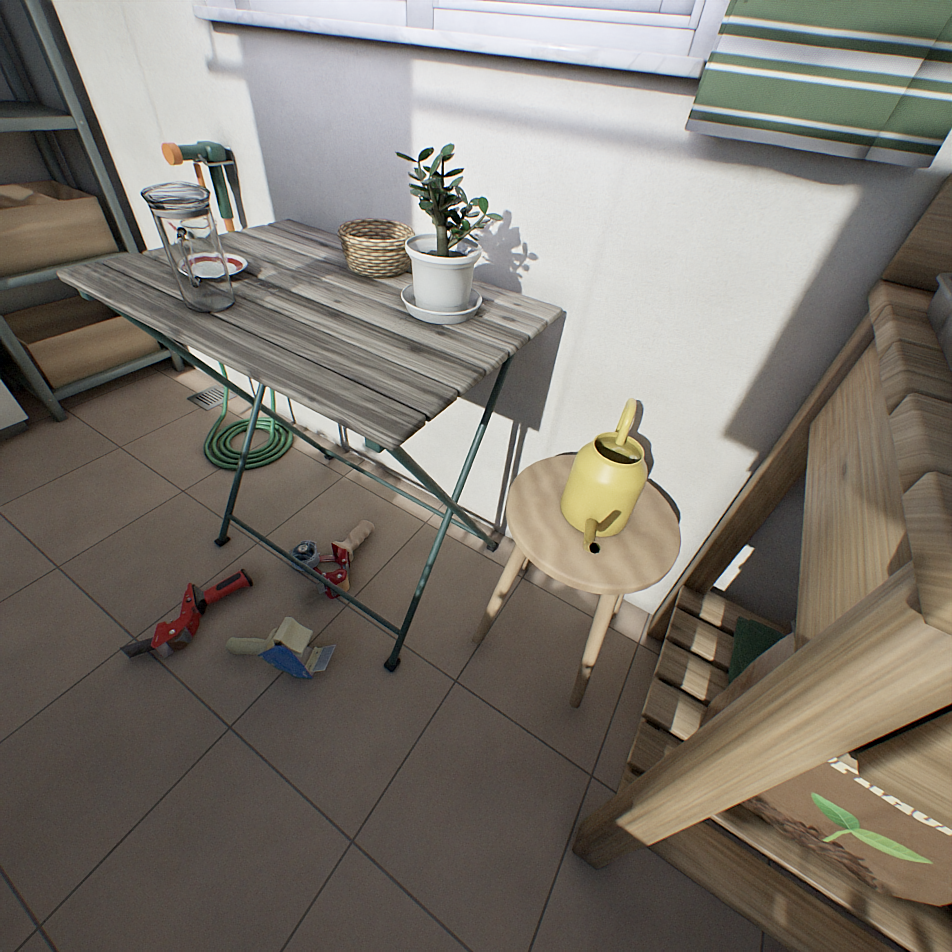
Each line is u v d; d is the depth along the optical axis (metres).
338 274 0.842
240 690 0.958
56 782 0.817
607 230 0.739
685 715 0.782
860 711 0.303
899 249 0.562
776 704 0.354
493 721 0.958
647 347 0.808
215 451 1.463
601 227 0.742
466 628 1.107
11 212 1.238
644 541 0.779
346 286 0.804
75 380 1.529
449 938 0.718
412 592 1.167
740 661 0.839
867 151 0.501
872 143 0.496
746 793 0.425
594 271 0.786
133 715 0.906
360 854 0.782
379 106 0.830
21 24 1.242
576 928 0.739
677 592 1.006
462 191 0.664
